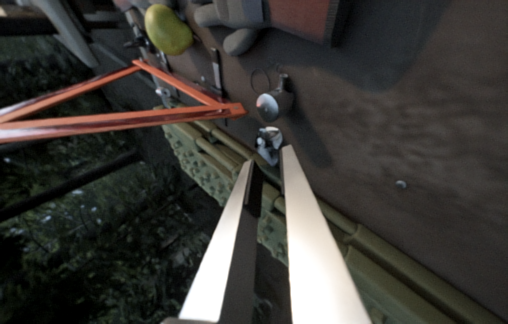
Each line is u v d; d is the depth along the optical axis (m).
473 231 0.168
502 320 0.200
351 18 0.139
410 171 0.175
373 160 0.196
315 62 0.177
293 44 0.182
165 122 0.225
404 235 0.226
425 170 0.165
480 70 0.111
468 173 0.145
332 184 0.263
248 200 0.066
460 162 0.144
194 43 0.293
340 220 0.267
